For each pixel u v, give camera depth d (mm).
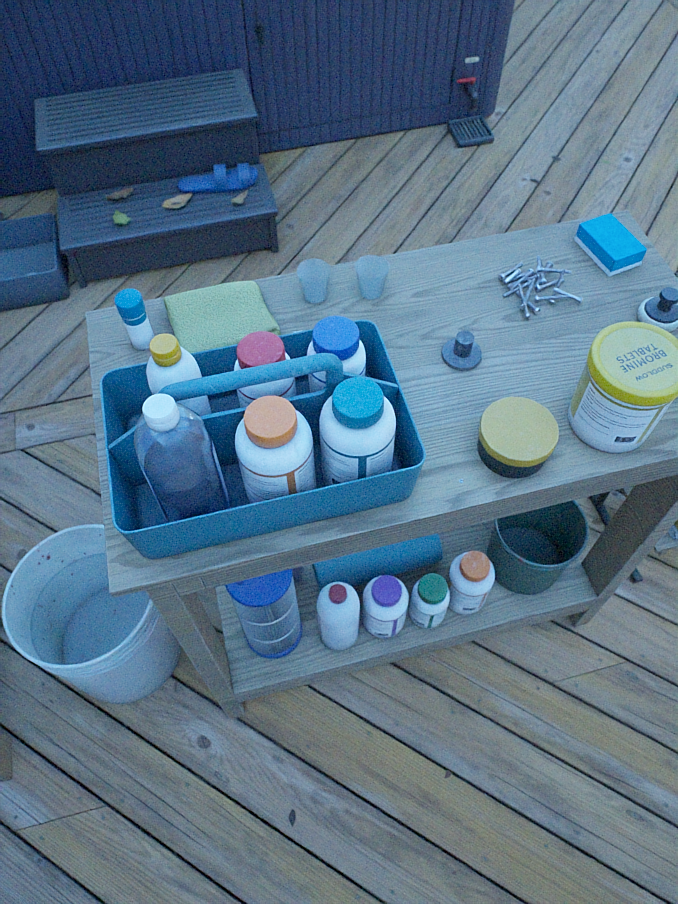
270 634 1365
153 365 851
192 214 2273
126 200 2312
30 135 2440
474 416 1010
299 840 1480
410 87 2653
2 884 1441
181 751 1577
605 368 879
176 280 2374
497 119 2851
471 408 1018
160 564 892
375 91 2631
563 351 1074
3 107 2343
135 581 880
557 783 1534
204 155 2349
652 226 2499
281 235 2490
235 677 1466
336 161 2722
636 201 2572
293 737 1590
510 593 1559
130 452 883
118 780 1545
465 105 2776
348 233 2492
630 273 1162
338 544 973
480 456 969
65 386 2135
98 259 2286
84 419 2070
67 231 2236
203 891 1432
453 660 1680
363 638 1508
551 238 1209
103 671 1382
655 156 2713
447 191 2611
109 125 2225
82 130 2212
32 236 2421
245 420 791
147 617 1384
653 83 2983
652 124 2825
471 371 1054
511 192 2604
